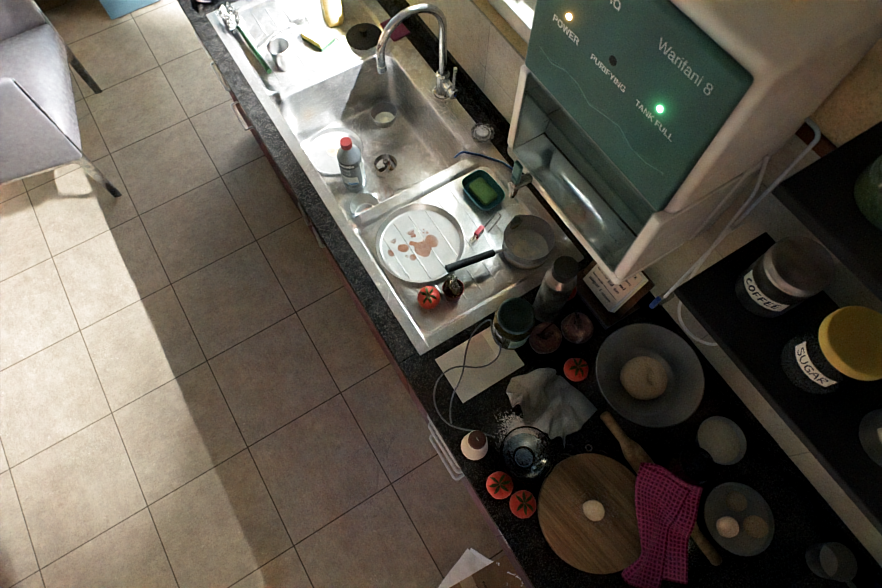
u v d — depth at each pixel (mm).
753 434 1271
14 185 2598
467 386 1336
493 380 1341
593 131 839
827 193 639
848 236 617
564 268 1175
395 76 1800
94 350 2280
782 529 1208
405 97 1813
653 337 1340
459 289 1373
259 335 2299
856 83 716
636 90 715
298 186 1562
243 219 2515
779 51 564
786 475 1239
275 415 2170
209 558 1975
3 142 2084
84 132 2715
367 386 2212
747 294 883
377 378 2224
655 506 1195
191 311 2343
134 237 2484
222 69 1733
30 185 2597
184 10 1834
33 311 2350
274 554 1978
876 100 706
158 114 2754
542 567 1183
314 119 1817
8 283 2402
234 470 2091
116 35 2964
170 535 2006
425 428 2146
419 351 1369
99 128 2723
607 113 789
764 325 894
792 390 852
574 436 1288
